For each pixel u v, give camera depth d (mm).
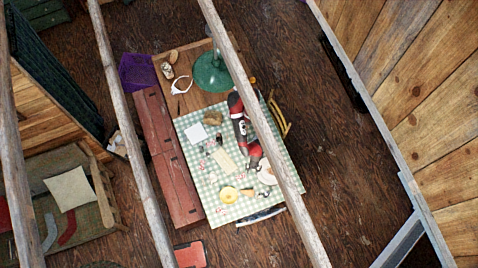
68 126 2923
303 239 1601
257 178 3125
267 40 4485
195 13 4623
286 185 1566
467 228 1331
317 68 4356
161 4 4676
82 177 3227
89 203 3370
